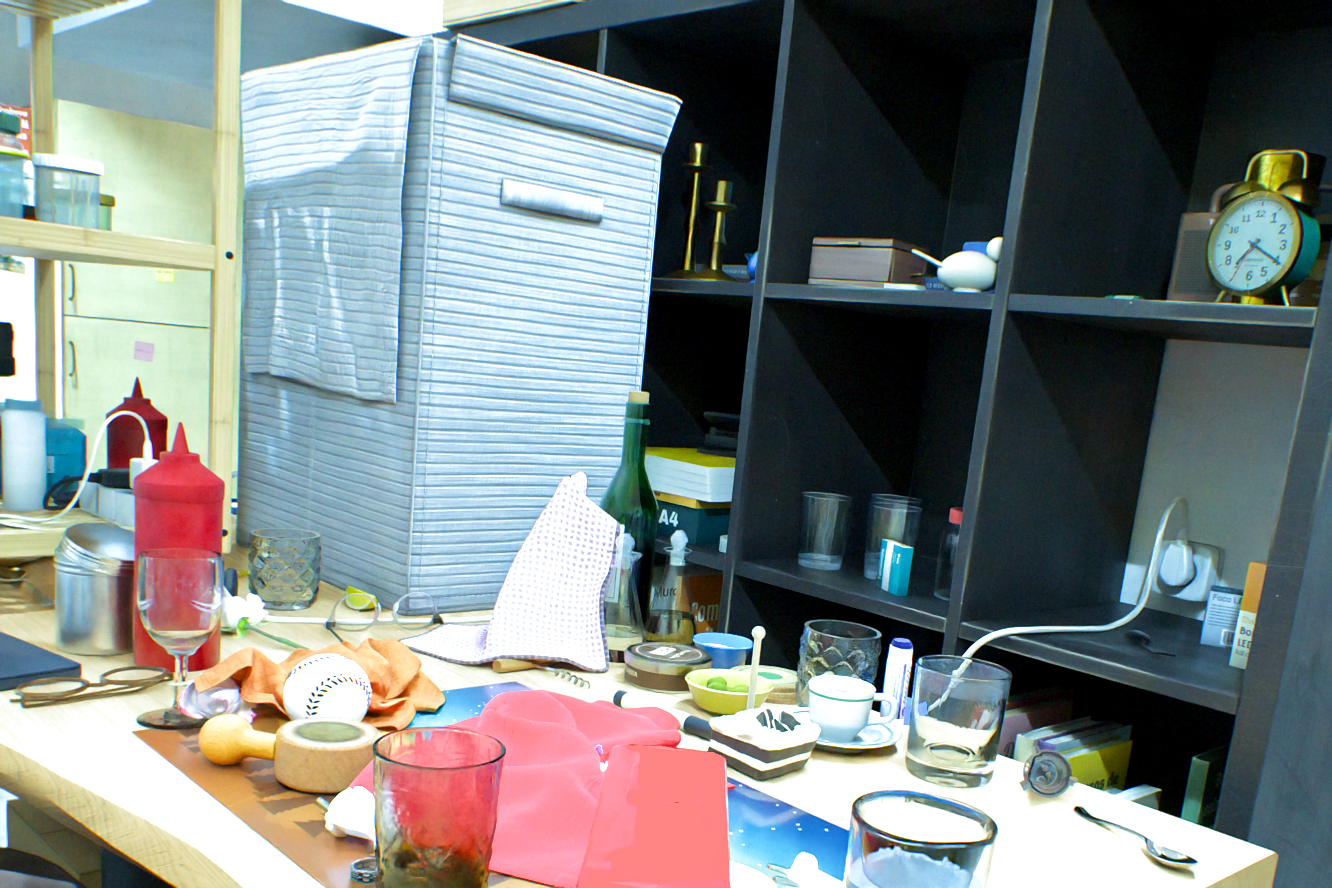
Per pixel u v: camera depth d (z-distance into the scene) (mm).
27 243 1234
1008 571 1413
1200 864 968
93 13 2395
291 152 1606
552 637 1361
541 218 1508
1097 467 1498
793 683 1312
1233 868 967
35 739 976
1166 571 1513
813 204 1570
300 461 1670
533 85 1445
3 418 1497
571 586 1395
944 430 1788
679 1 1606
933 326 1789
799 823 961
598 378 1620
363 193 1480
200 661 1195
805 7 1486
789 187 1535
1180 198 1490
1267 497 1480
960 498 1777
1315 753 1227
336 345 1546
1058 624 1413
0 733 981
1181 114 1449
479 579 1564
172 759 959
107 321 4952
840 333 1659
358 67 1467
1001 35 1551
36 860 1433
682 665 1284
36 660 1133
